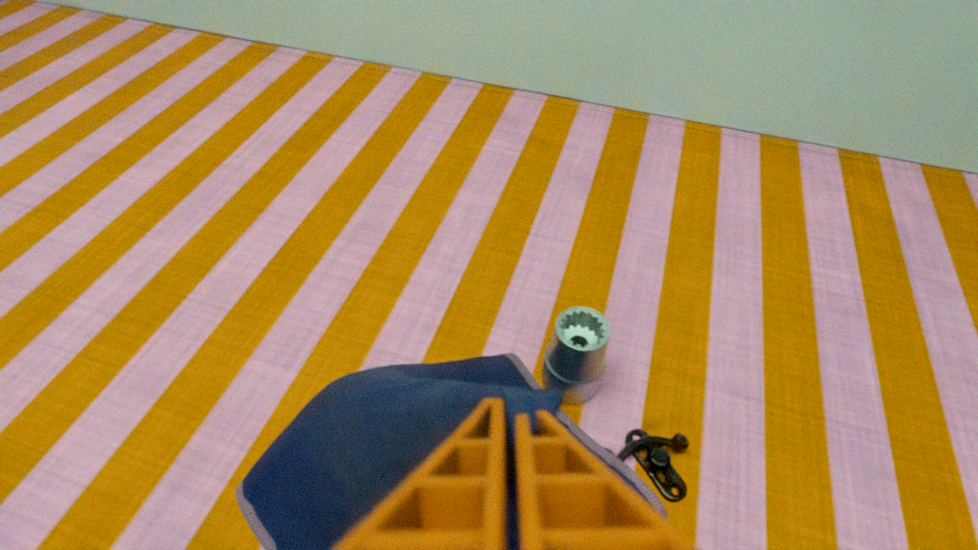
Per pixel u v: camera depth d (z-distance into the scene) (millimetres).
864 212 381
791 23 380
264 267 336
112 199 375
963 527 242
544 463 86
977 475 258
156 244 348
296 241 352
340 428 198
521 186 393
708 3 387
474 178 398
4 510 239
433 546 58
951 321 319
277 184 389
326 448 213
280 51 519
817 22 375
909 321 318
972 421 276
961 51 361
